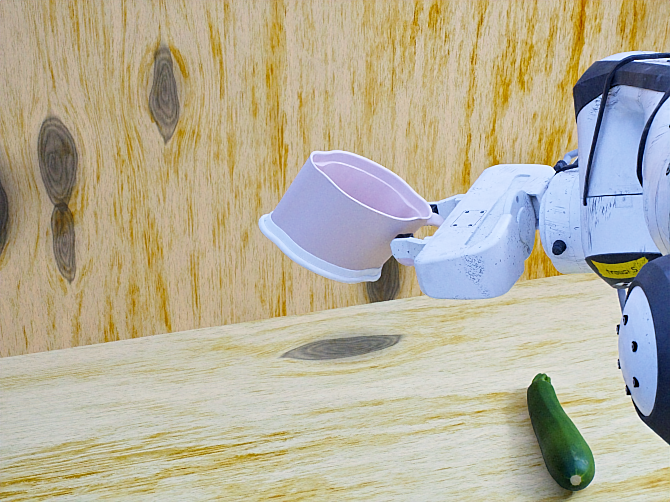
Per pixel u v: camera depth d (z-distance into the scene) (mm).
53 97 1639
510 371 1782
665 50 1827
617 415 1712
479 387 1755
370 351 1815
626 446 1664
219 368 1782
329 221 1309
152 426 1686
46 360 1792
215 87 1686
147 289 1802
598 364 1796
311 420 1698
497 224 1246
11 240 1717
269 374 1773
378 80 1739
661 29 1809
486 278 1230
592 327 1864
